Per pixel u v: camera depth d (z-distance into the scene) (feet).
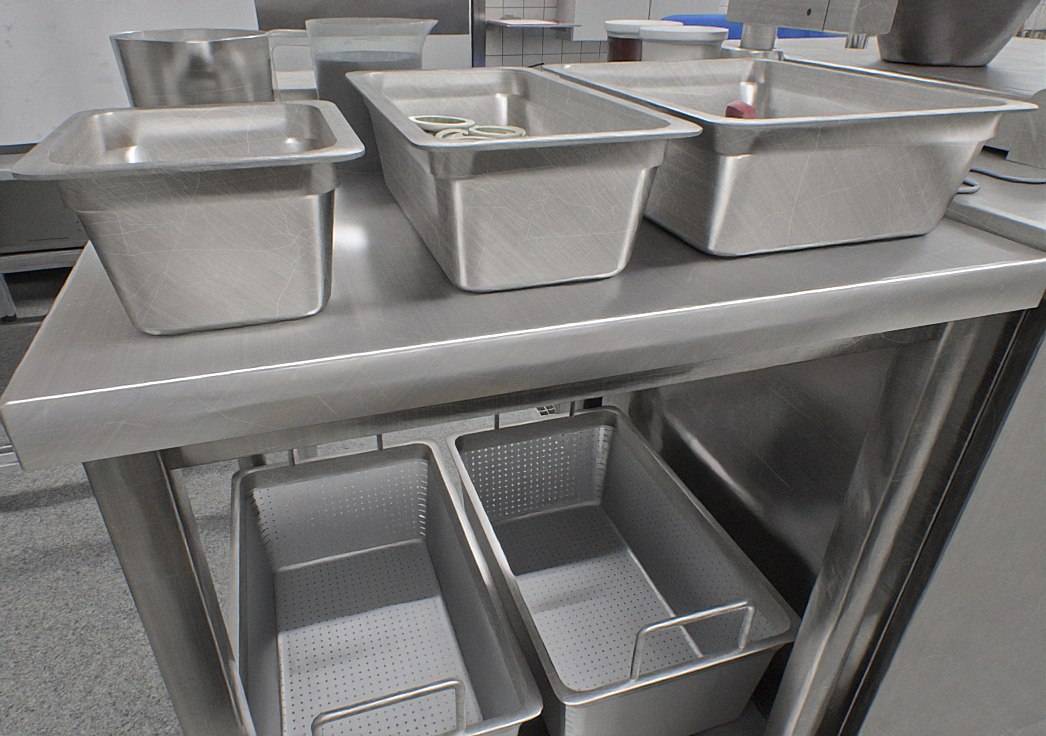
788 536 2.920
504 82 2.144
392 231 1.791
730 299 1.434
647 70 2.308
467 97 2.132
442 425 6.201
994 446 1.983
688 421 3.554
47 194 8.024
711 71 2.379
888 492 2.049
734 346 1.481
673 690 2.688
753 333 1.480
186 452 1.308
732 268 1.585
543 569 3.833
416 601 3.631
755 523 3.131
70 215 8.204
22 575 4.630
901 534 2.342
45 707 3.805
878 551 2.194
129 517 1.309
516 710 2.399
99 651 4.120
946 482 2.144
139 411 1.143
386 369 1.247
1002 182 2.265
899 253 1.679
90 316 1.339
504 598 3.317
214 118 1.505
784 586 2.997
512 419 6.293
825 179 1.564
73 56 3.622
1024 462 2.076
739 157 1.465
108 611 4.377
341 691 3.174
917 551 2.289
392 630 3.470
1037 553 2.396
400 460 3.780
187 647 1.511
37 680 3.949
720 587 3.177
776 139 1.450
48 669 4.011
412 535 4.000
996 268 1.618
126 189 1.076
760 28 3.123
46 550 4.831
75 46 3.601
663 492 3.591
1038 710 3.177
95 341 1.250
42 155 1.096
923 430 1.951
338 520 3.804
